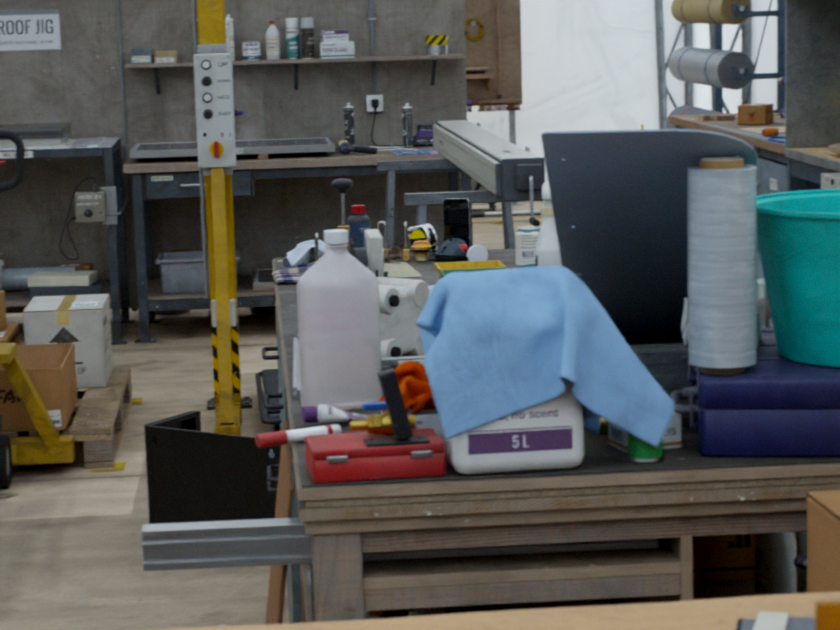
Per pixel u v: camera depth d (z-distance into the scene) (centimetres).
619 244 334.7
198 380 861.9
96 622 524.8
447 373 278.2
